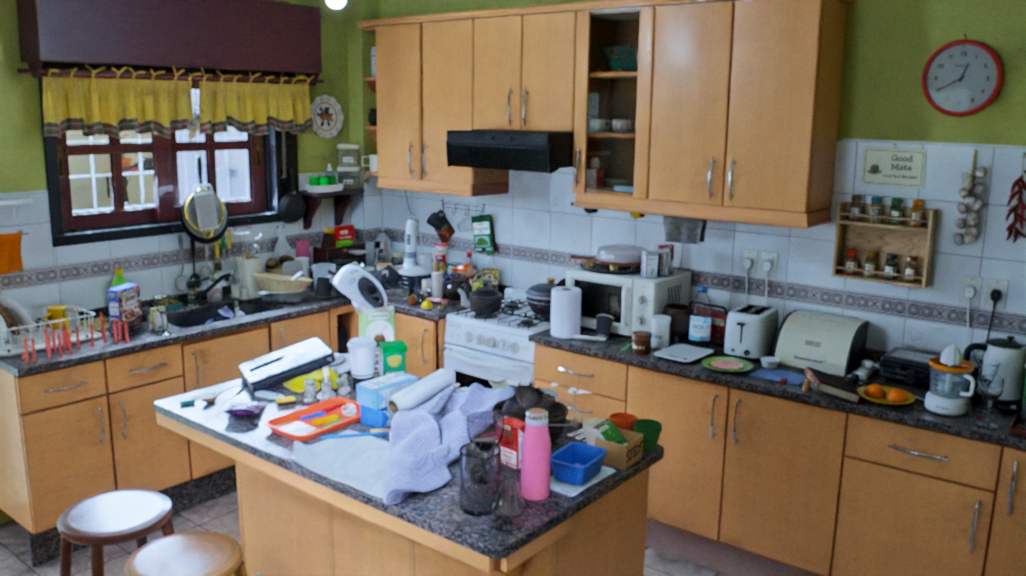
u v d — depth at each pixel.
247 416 2.589
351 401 2.674
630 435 2.334
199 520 3.786
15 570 3.315
